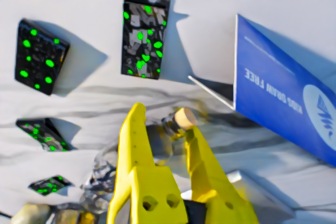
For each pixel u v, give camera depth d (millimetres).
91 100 144
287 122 85
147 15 101
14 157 199
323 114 109
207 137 170
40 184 226
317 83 123
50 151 188
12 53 120
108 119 158
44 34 104
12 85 136
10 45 116
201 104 145
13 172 219
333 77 126
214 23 105
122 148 101
